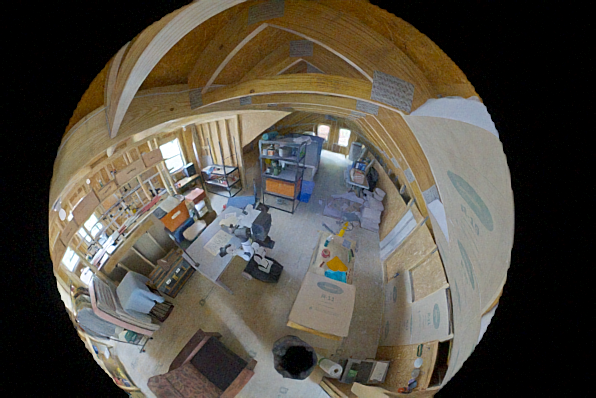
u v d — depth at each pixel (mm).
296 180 2789
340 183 4887
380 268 2289
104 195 697
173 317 1477
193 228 2064
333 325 997
